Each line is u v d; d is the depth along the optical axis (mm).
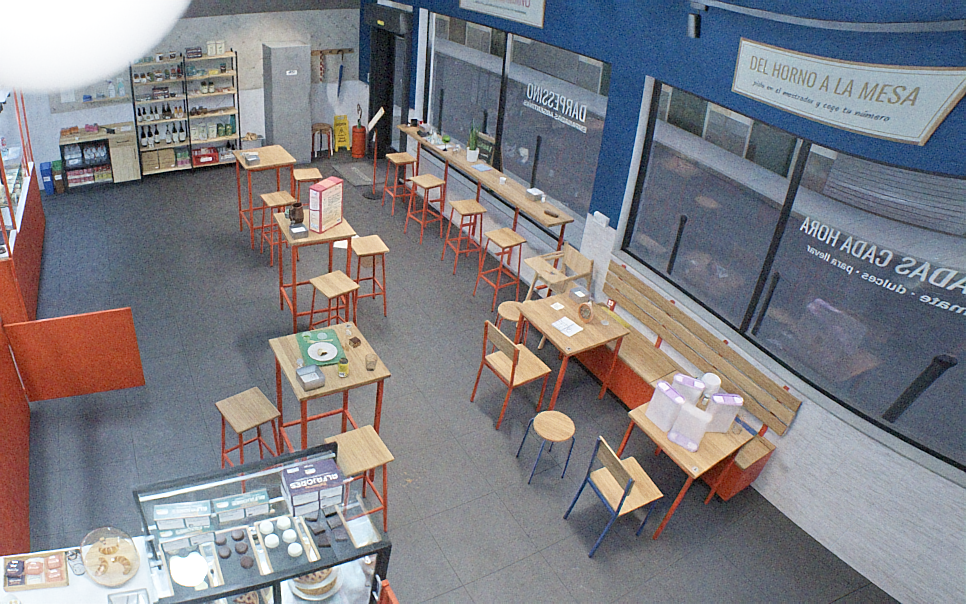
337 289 5027
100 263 6935
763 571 3019
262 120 9711
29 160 8727
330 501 2436
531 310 4696
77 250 7220
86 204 8442
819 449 3112
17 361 4479
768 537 3219
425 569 3416
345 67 9767
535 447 4303
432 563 3454
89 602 2336
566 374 5047
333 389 3502
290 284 5978
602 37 4716
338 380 3571
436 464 4229
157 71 8678
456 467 4189
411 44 8010
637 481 3347
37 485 3986
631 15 4329
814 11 2827
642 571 3157
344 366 3541
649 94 4433
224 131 9320
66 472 4127
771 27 3107
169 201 8483
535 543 3507
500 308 5242
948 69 2383
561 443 4312
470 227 6759
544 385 4500
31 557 2502
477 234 7258
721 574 3033
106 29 438
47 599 2320
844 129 2772
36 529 3625
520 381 4345
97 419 4659
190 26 8684
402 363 5301
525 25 5697
